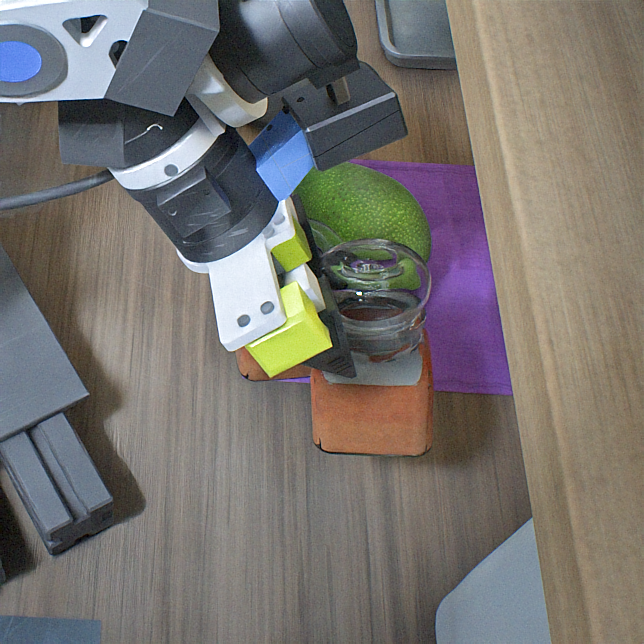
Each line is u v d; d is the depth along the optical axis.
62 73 0.370
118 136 0.421
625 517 0.190
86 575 0.551
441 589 0.541
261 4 0.381
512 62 0.262
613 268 0.224
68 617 0.538
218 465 0.587
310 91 0.460
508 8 0.275
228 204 0.429
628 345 0.212
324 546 0.557
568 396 0.206
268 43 0.385
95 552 0.558
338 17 0.399
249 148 0.466
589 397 0.206
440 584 0.543
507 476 0.578
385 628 0.530
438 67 0.762
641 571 0.184
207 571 0.550
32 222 0.693
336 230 0.617
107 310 0.650
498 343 0.628
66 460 0.545
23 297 0.600
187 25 0.350
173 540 0.561
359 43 0.788
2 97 0.379
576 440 0.200
